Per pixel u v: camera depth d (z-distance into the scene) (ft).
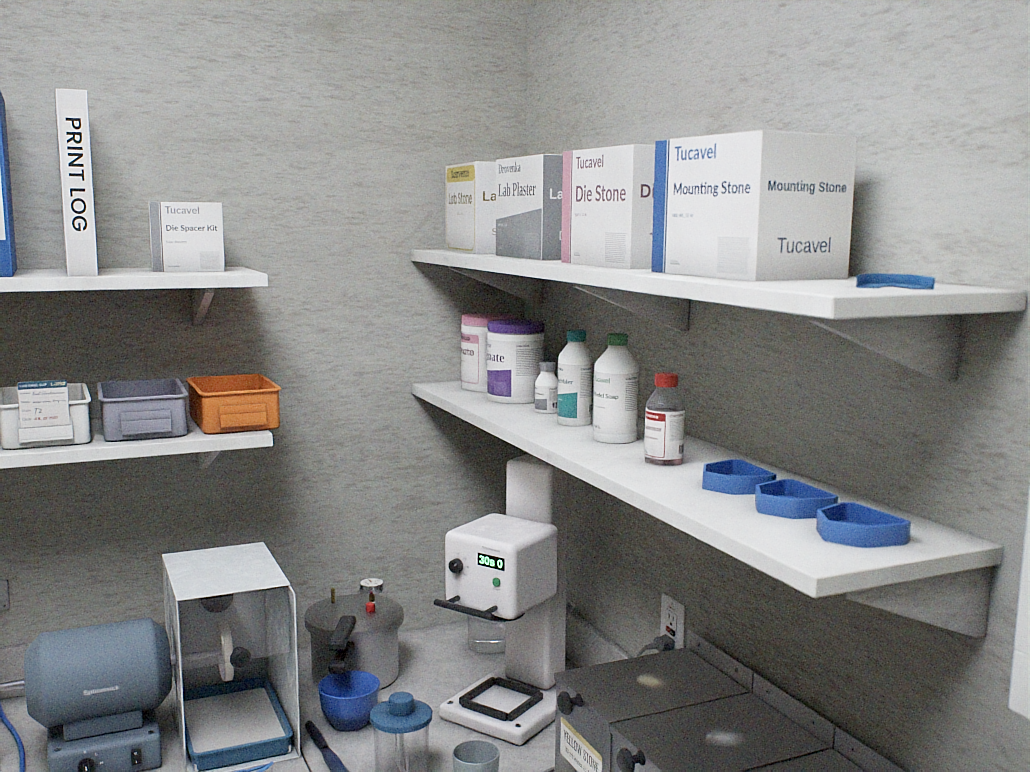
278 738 5.575
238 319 6.520
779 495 4.247
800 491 4.204
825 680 4.601
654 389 5.781
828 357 4.452
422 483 7.225
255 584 5.557
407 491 7.187
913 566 3.497
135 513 6.452
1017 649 3.226
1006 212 3.576
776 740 4.523
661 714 4.750
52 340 6.094
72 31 5.877
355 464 6.998
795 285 3.652
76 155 5.257
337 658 6.012
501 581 5.624
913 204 3.959
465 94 6.896
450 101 6.861
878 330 3.616
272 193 6.481
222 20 6.196
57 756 5.259
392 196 6.803
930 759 4.056
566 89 6.530
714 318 5.209
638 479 4.542
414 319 7.004
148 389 6.214
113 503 6.387
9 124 5.822
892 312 3.275
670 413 4.733
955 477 3.854
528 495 6.067
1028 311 3.519
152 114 6.120
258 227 6.479
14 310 5.985
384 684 6.425
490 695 6.151
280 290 6.600
